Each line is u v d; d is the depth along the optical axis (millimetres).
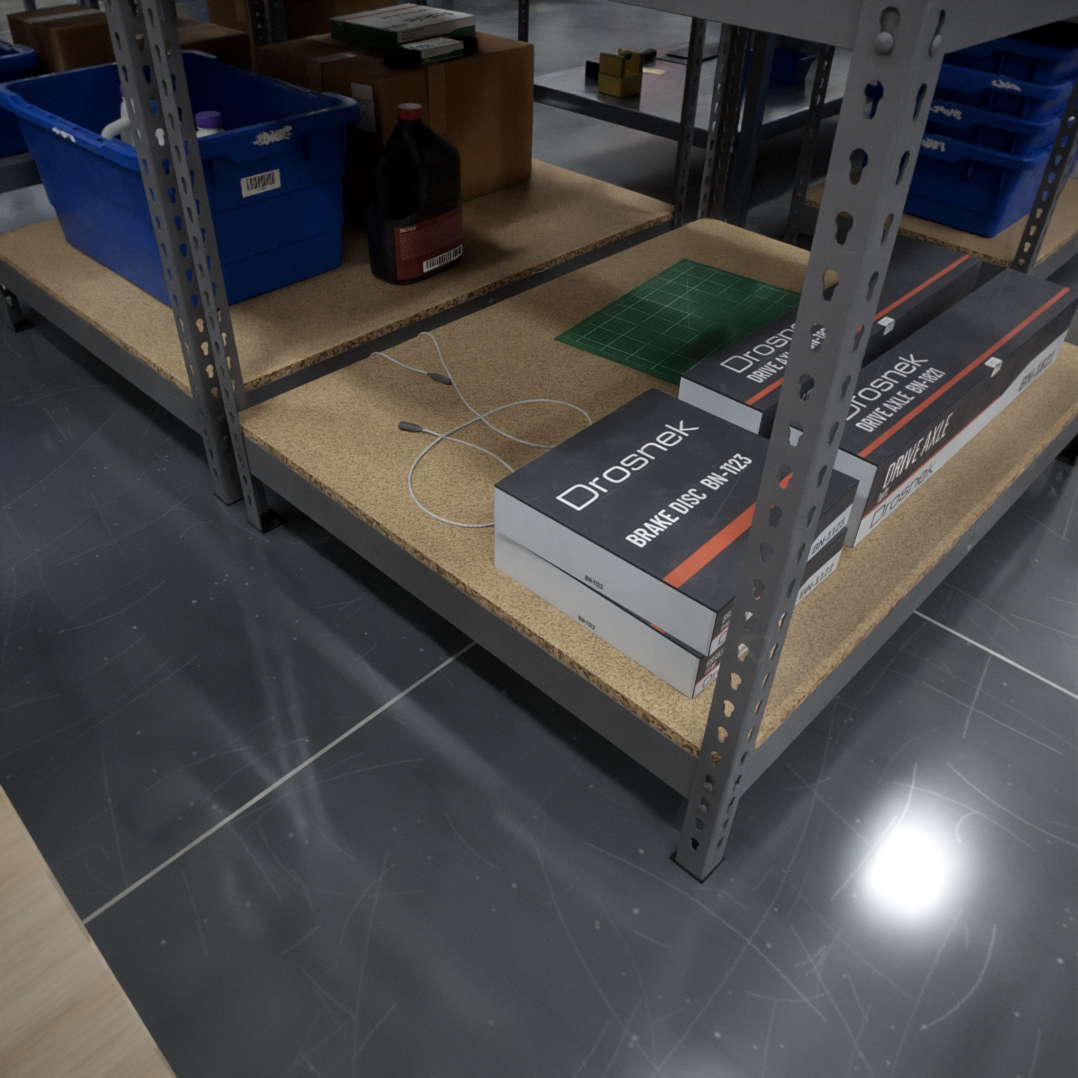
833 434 675
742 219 2507
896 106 515
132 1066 267
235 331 1587
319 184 1653
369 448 1324
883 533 1207
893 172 542
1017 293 1490
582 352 1559
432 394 1442
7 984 214
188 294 1308
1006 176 2045
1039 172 2148
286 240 1665
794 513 704
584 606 1041
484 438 1352
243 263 1628
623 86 2615
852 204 561
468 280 1767
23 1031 226
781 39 3123
